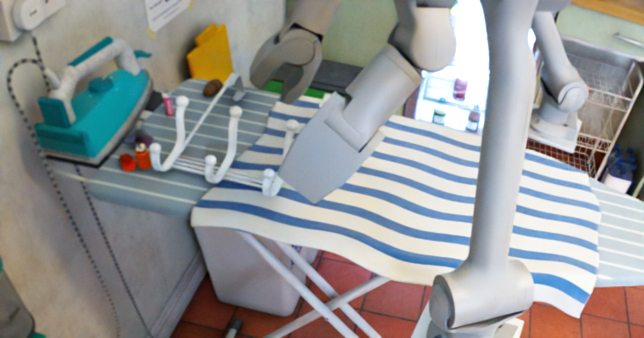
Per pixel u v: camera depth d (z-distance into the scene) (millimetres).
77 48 885
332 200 840
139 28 1067
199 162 837
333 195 848
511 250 849
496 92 471
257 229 767
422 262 791
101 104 794
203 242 1458
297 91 848
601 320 1986
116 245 1198
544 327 1905
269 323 1676
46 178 896
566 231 909
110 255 1181
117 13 973
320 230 788
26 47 750
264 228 770
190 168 823
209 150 861
